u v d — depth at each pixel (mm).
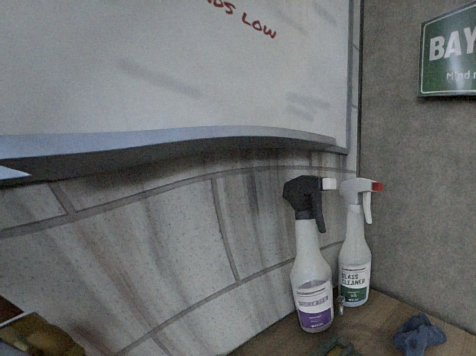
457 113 175
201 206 173
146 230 115
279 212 292
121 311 106
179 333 203
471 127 178
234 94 101
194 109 80
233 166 181
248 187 220
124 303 109
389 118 263
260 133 136
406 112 232
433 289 430
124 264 99
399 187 356
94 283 68
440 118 202
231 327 298
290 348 330
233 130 109
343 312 417
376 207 425
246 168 199
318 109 210
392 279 507
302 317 341
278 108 162
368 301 469
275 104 153
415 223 379
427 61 118
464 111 164
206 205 179
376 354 326
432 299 446
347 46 132
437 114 200
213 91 81
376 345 345
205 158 139
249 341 335
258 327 358
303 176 205
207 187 166
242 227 246
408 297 498
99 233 62
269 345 332
